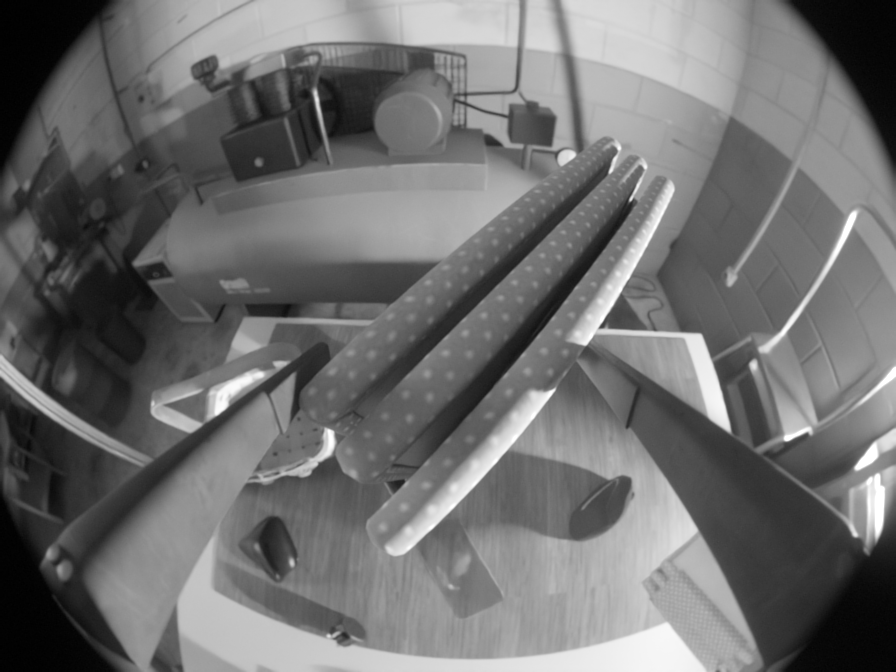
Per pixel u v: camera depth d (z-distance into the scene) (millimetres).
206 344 1488
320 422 75
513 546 339
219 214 833
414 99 566
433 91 592
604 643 230
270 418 63
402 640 258
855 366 299
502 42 788
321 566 318
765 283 795
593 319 84
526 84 933
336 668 218
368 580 311
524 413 73
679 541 304
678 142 986
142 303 1725
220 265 895
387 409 74
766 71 376
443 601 296
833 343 418
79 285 1134
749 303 907
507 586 306
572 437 425
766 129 557
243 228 838
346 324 556
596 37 691
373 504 376
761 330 831
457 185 786
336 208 818
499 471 402
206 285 962
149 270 1129
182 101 803
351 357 79
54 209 877
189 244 856
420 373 78
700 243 1244
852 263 297
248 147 687
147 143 917
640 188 1255
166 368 1386
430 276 91
